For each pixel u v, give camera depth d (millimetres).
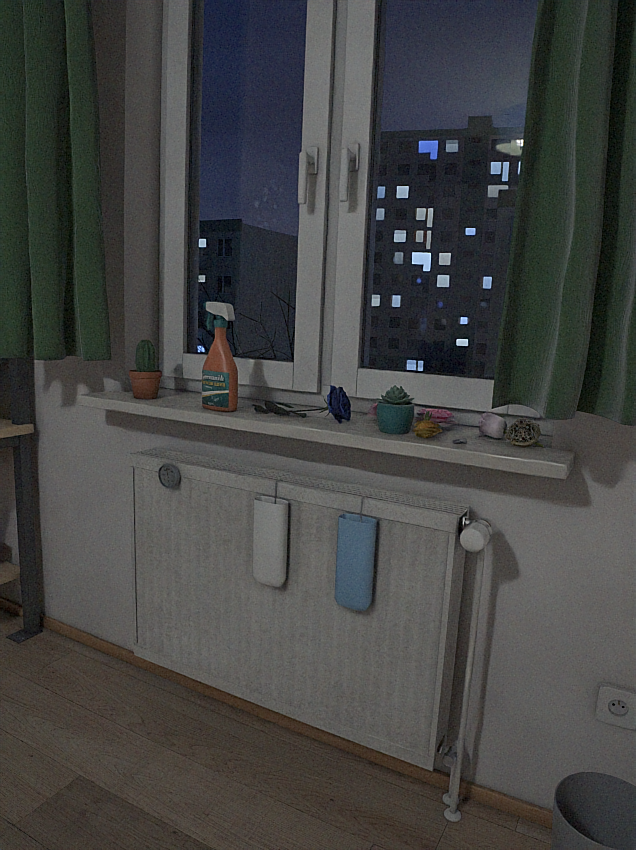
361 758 1583
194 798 1421
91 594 2025
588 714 1305
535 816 1378
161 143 1813
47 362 1973
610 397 1022
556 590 1304
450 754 1356
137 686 1846
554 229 1043
